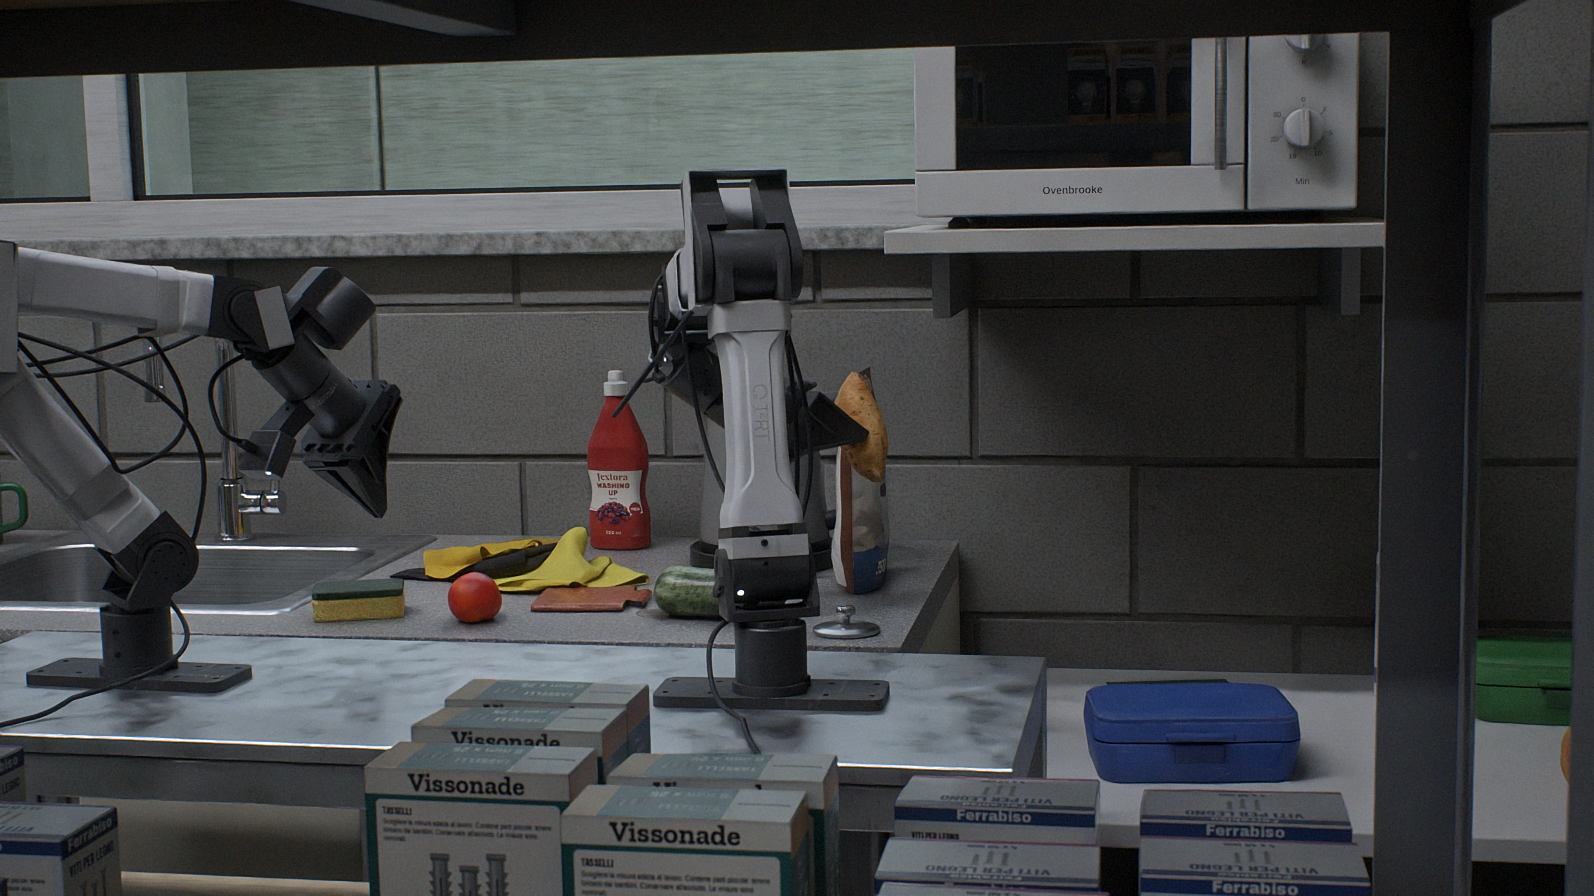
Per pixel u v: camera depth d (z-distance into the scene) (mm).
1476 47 854
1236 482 2461
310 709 1717
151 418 2711
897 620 2053
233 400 2590
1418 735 905
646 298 2566
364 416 1924
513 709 911
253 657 1919
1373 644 2457
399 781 820
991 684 1756
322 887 998
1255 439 2450
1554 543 2403
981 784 915
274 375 1868
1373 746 2126
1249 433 2451
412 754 838
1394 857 914
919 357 2512
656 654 1897
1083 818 872
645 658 1882
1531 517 2404
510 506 2636
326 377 1893
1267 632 2479
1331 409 2430
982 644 2545
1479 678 2204
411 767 818
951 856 815
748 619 1686
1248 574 2474
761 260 1710
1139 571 2498
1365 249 2399
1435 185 873
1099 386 2477
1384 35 2362
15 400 1722
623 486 2483
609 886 752
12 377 1714
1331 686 2384
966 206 2116
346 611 2102
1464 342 879
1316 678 2424
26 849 864
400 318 2628
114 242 2649
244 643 1981
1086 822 872
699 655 1890
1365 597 2452
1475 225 855
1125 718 1999
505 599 2203
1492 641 2277
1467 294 876
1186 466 2471
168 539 1809
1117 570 2503
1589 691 484
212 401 1838
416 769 817
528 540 2395
